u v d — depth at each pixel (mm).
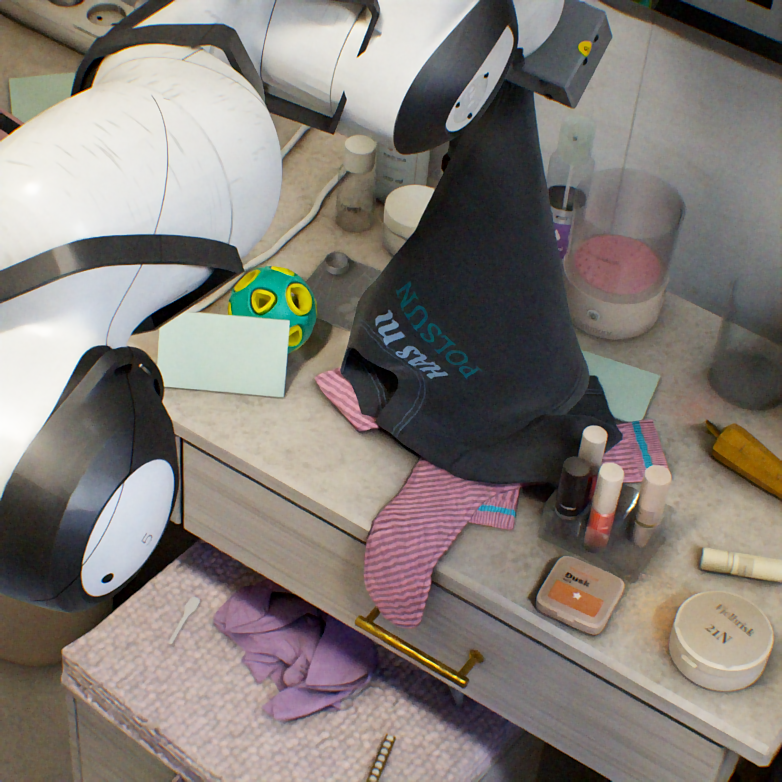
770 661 1422
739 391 1623
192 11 1036
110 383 824
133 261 832
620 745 1473
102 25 1879
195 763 1672
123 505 813
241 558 1634
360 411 1556
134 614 1772
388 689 1732
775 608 1458
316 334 1636
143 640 1751
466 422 1532
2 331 836
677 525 1511
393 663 1753
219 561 1823
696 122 1647
